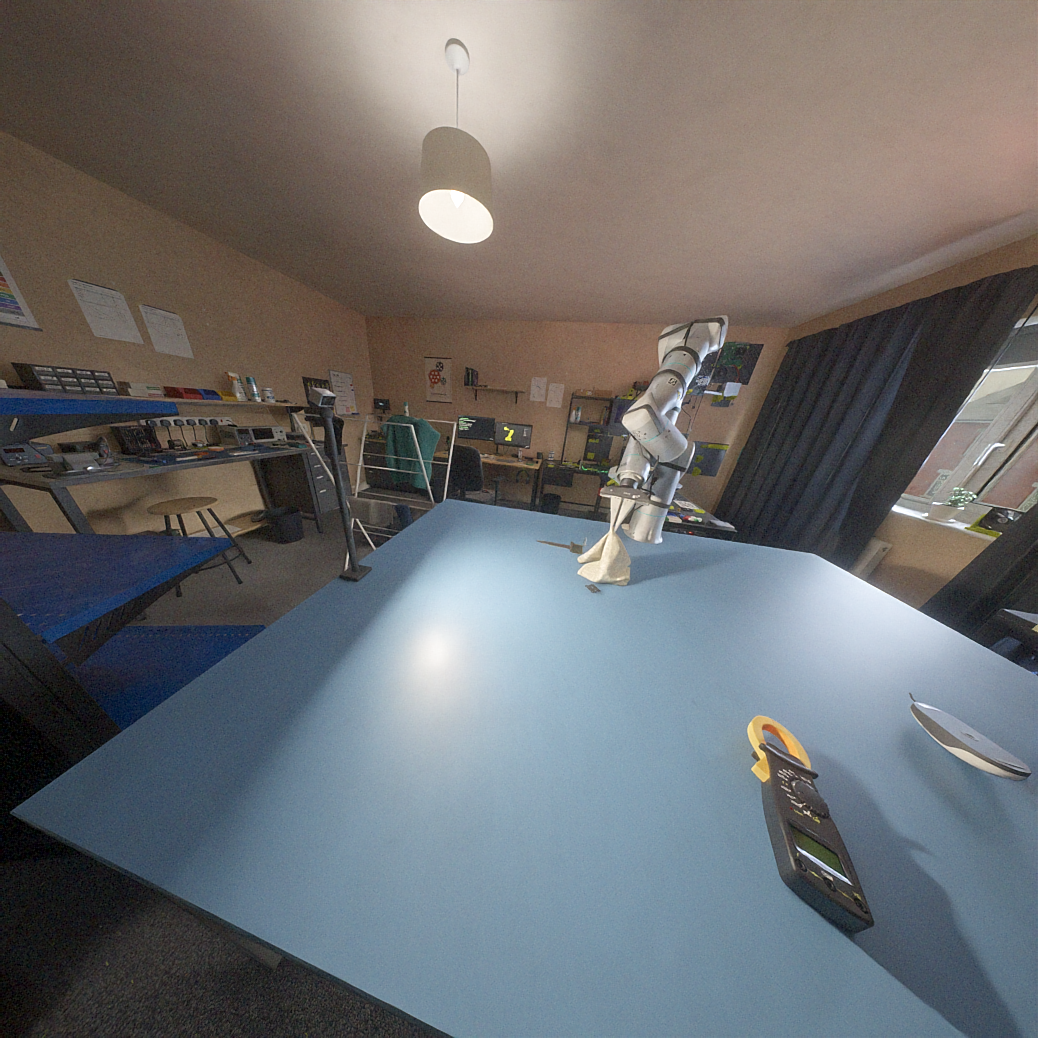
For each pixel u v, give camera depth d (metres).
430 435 1.570
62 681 0.505
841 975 0.238
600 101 0.940
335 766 0.344
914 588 1.565
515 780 0.346
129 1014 0.583
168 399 1.737
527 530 1.086
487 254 1.926
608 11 0.731
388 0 0.747
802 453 2.291
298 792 0.319
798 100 0.888
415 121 1.061
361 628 0.554
